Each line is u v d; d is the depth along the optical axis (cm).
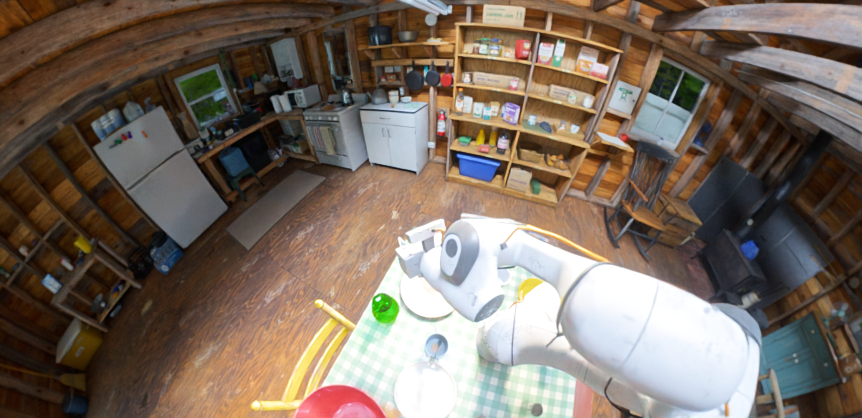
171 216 142.1
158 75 112.3
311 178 269.7
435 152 295.3
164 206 132.4
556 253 27.0
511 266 37.2
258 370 95.7
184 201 155.3
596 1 91.6
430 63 195.3
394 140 239.5
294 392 43.2
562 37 116.6
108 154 65.0
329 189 249.1
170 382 65.4
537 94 162.7
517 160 201.4
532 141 210.9
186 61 137.5
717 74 61.1
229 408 70.5
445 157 294.0
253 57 233.1
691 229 129.2
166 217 136.4
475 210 216.1
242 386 84.5
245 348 105.0
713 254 106.6
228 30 119.5
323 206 224.7
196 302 122.9
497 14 122.3
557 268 25.8
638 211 148.3
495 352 32.2
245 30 135.8
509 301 71.7
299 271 160.3
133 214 127.1
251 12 103.0
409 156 247.7
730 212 108.9
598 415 69.9
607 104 146.7
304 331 122.4
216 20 81.4
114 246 101.0
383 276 159.9
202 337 101.7
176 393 61.8
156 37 48.6
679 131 131.5
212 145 194.5
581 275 16.7
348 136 242.8
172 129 125.1
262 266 161.3
